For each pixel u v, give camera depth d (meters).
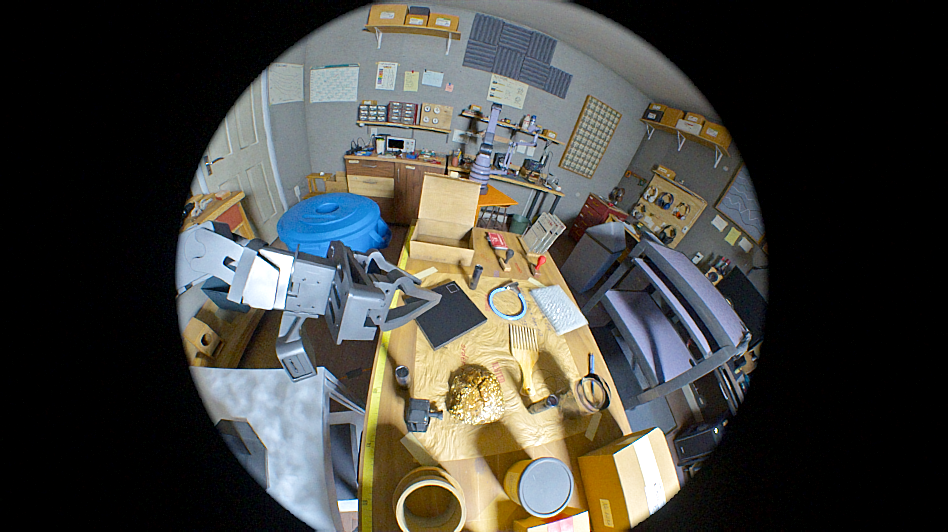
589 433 0.335
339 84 1.392
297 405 0.319
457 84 1.604
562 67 1.455
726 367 0.733
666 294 0.655
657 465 0.203
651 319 0.983
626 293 1.113
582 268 1.964
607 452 0.248
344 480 0.504
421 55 1.341
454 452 0.281
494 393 0.338
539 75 1.527
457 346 0.434
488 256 0.708
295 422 0.293
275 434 0.257
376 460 0.243
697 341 0.499
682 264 0.760
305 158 1.809
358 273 0.145
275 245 1.567
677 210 1.619
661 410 1.190
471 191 0.660
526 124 1.797
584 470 0.267
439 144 2.066
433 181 0.633
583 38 1.025
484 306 0.536
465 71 1.508
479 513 0.211
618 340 1.698
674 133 1.462
